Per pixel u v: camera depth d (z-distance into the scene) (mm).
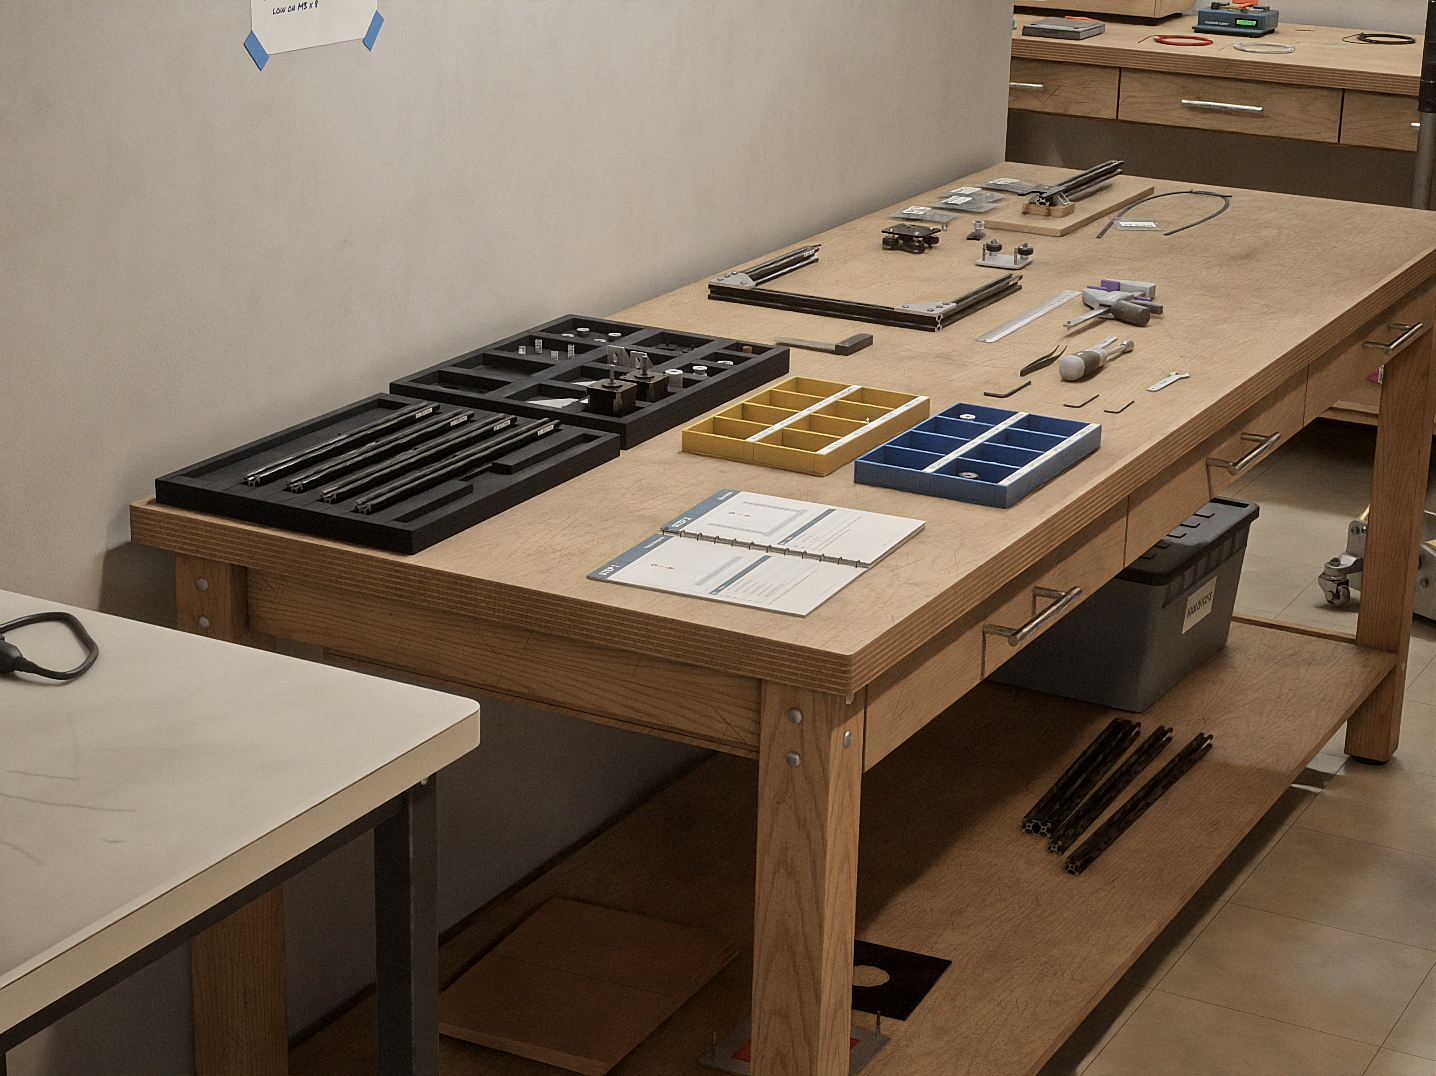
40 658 2260
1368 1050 3485
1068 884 3467
